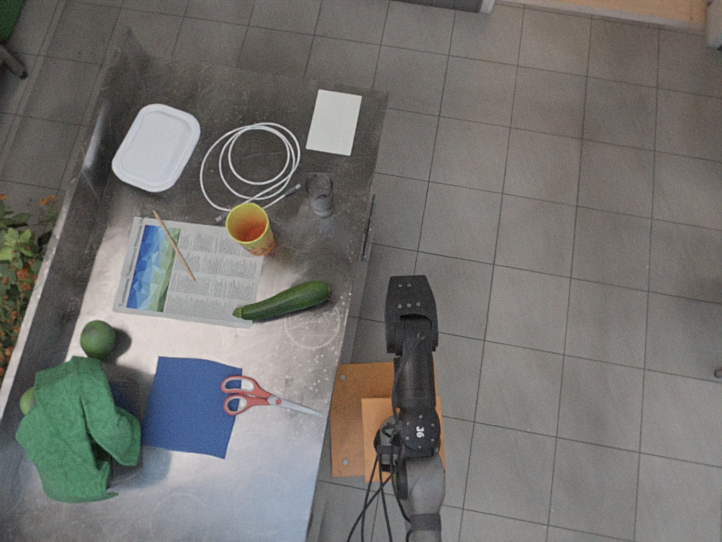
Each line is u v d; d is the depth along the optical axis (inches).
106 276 42.02
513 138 82.87
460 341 75.35
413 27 88.14
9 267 53.04
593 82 85.03
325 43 87.70
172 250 42.41
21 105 85.97
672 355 74.29
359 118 44.98
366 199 43.19
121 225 43.04
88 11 90.21
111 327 39.11
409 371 30.83
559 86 84.96
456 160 82.12
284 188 43.55
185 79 46.23
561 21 87.94
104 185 43.64
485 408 73.04
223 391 39.27
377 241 79.18
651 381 73.49
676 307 75.95
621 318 75.71
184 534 37.30
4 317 54.76
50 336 39.77
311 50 87.42
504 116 83.83
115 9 90.20
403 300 32.11
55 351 40.63
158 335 40.79
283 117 45.14
